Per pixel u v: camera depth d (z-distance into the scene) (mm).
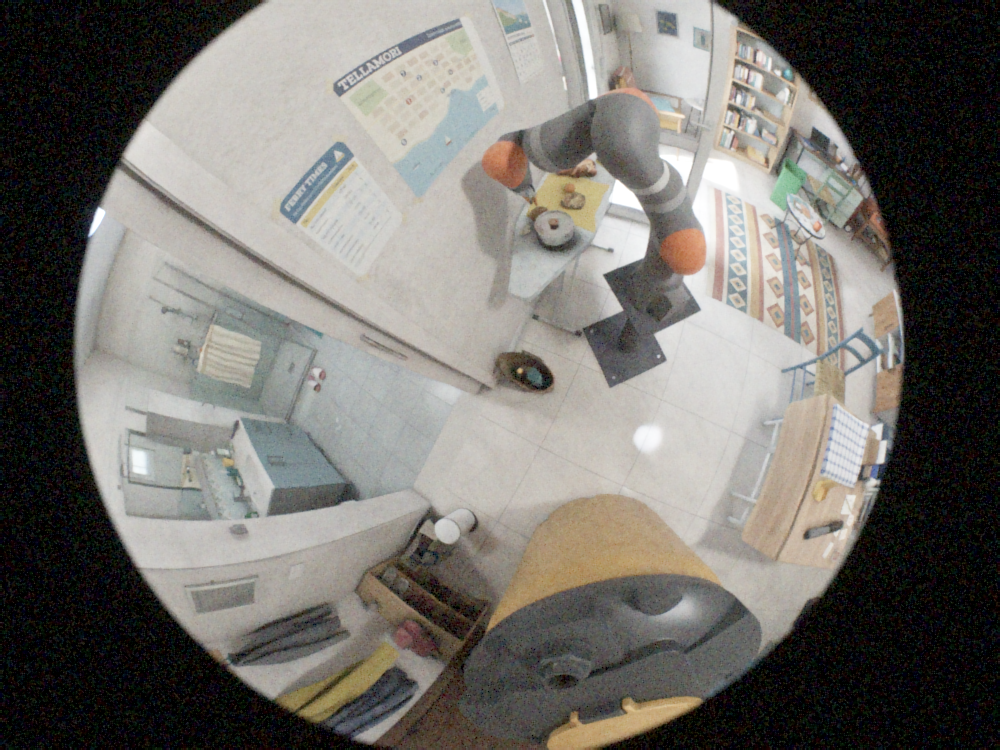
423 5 259
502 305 1439
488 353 1526
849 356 780
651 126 295
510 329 1679
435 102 523
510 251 1274
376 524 1140
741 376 1269
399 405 2009
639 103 280
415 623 921
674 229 509
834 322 927
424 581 1421
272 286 481
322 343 2548
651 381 1497
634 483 1345
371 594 1088
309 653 452
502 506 1551
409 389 2023
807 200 1184
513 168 613
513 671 340
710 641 190
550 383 1702
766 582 625
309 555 706
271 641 364
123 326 787
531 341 1834
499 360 1575
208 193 218
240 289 408
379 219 593
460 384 1553
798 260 1200
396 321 791
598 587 469
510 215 1133
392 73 374
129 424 605
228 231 287
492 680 339
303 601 702
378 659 557
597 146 358
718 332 1409
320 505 1599
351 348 2366
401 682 535
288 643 417
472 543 1518
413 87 443
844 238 873
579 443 1535
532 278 1000
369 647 726
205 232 284
